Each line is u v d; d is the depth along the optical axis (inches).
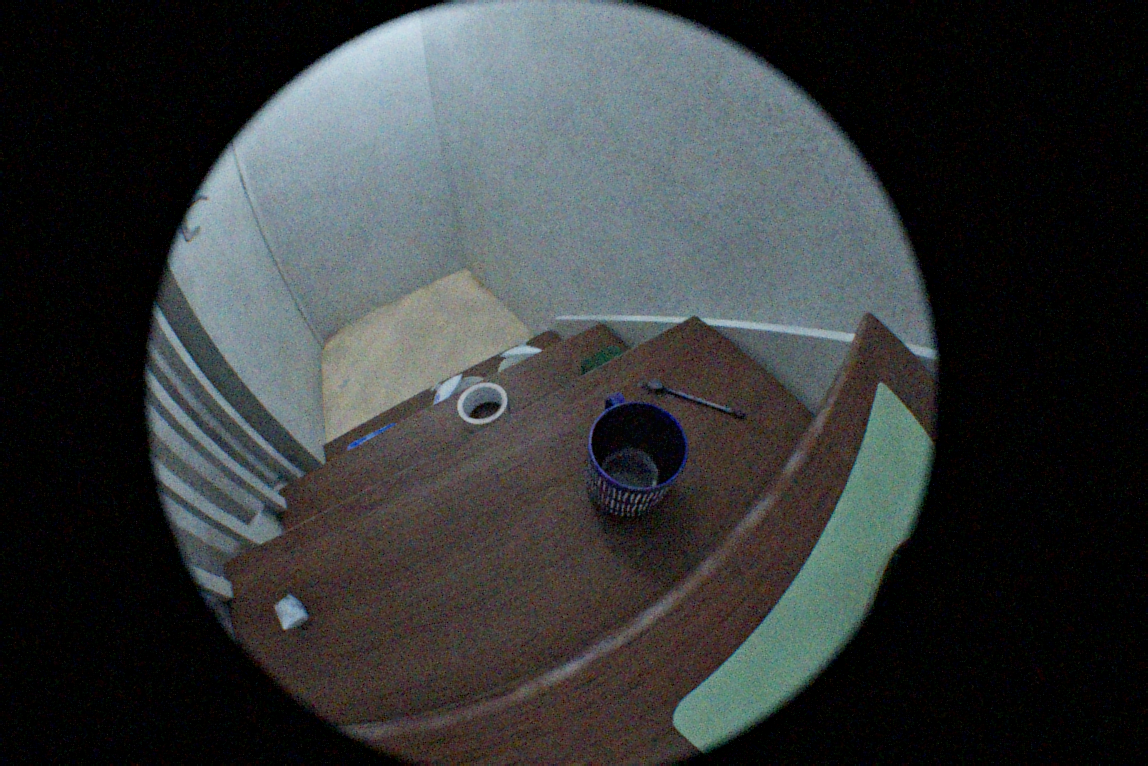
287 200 36.87
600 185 22.24
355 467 21.93
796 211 10.31
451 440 23.13
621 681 2.98
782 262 12.76
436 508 12.35
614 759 2.00
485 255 55.32
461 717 2.66
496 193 38.84
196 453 12.09
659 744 2.07
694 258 18.54
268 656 6.47
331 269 51.94
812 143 7.09
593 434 10.74
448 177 52.28
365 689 6.73
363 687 6.78
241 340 24.03
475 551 11.08
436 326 56.69
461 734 2.42
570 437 14.18
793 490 4.47
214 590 6.90
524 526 11.68
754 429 13.30
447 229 61.60
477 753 2.17
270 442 23.43
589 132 19.30
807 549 3.66
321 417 42.69
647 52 10.28
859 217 7.16
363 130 36.78
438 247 63.36
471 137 35.64
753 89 7.54
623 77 13.16
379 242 54.82
